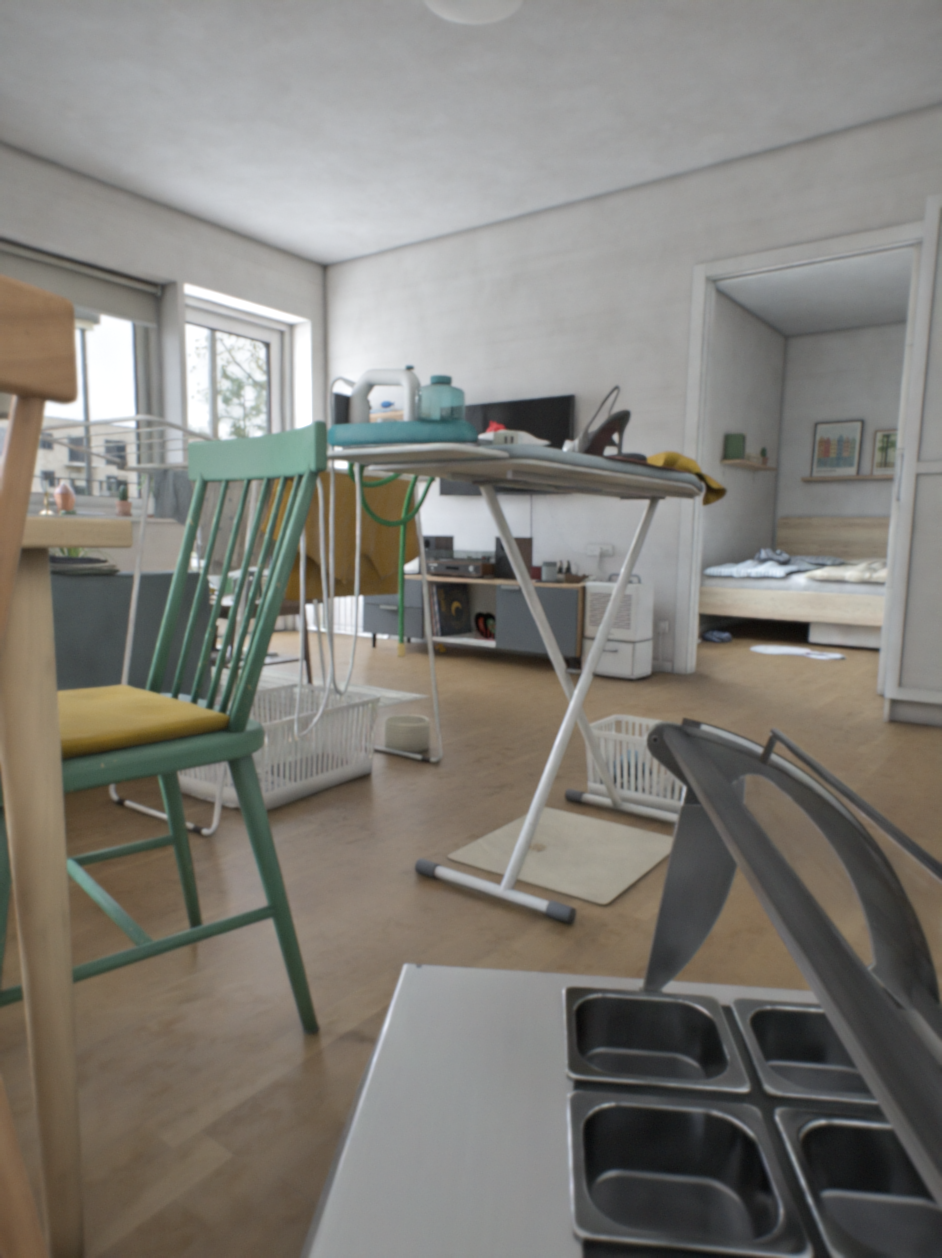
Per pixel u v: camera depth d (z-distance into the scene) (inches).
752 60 128.88
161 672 54.12
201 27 123.16
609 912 63.60
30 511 178.88
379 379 53.57
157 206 188.39
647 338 175.22
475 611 207.14
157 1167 37.75
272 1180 37.06
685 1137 29.97
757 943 59.28
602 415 182.88
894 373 280.20
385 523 66.10
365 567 91.63
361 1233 24.70
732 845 22.97
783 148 156.40
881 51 126.51
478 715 132.03
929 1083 12.84
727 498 266.38
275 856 46.31
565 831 80.24
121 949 56.91
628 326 177.54
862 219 149.48
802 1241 24.51
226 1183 36.87
